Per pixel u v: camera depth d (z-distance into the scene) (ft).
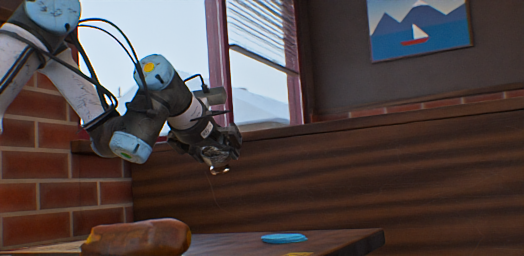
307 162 4.388
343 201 4.229
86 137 4.897
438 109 3.959
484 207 3.773
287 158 4.469
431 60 9.806
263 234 3.514
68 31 2.484
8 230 3.908
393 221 4.045
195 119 2.941
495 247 3.723
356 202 4.182
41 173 4.242
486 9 9.450
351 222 4.188
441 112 3.948
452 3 9.676
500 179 3.740
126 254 2.178
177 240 2.197
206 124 3.040
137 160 2.645
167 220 2.262
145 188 5.099
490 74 9.344
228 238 3.397
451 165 3.891
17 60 2.286
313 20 10.903
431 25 9.812
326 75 10.692
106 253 2.202
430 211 3.932
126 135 2.570
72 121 4.610
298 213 4.390
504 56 9.265
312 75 10.799
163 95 2.688
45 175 4.276
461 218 3.834
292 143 4.459
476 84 9.433
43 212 4.216
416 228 3.967
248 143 4.643
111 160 5.003
